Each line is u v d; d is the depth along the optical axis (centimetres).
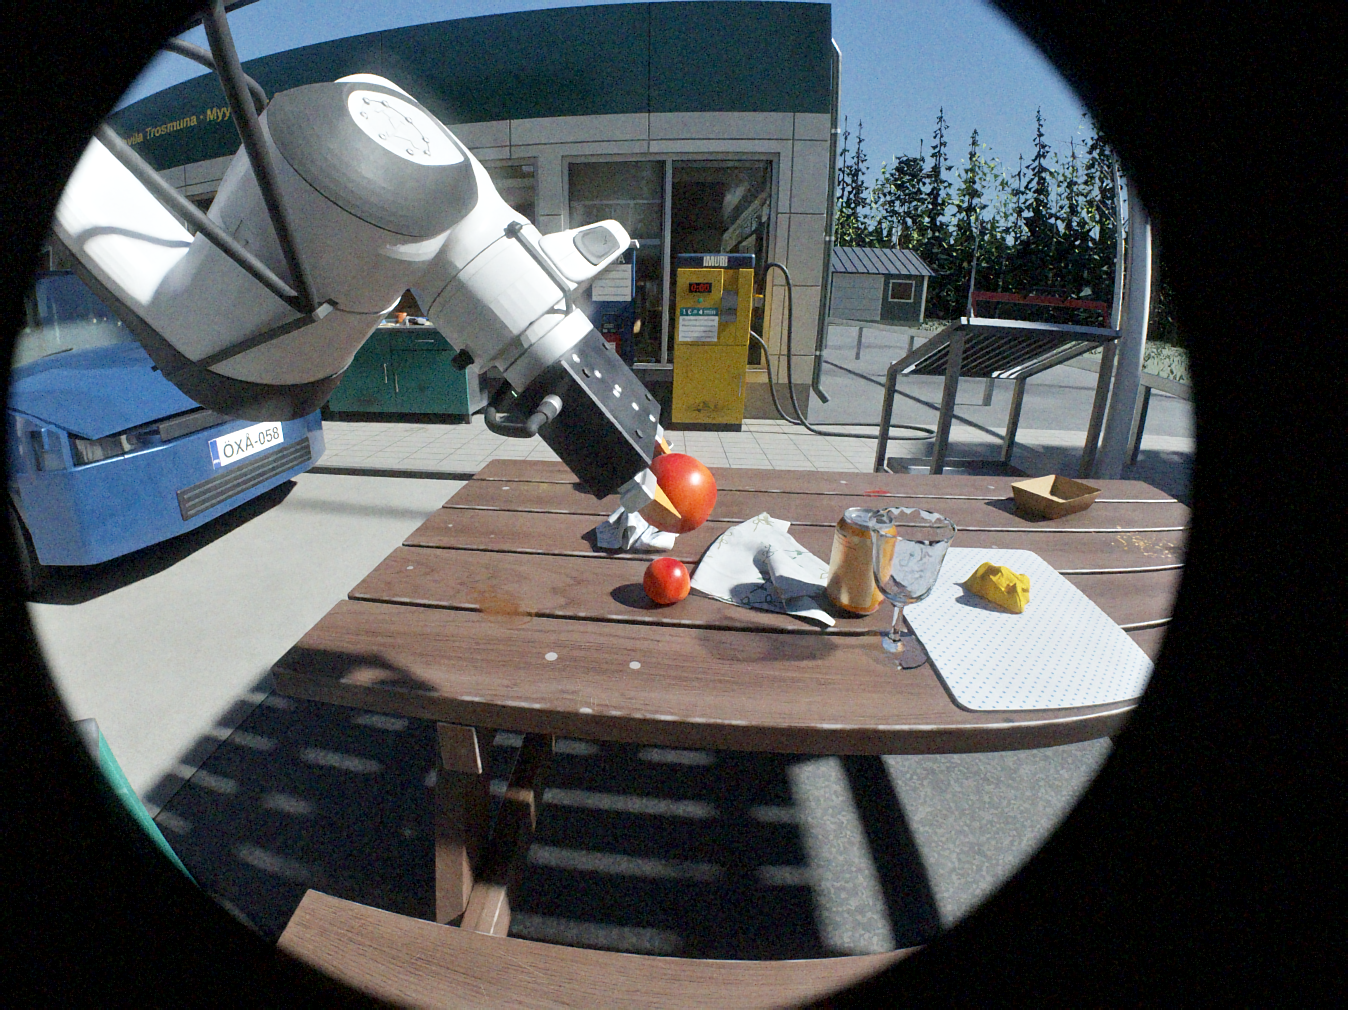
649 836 101.2
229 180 19.2
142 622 164.6
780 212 421.5
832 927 79.8
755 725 42.9
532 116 423.3
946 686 45.6
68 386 166.1
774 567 65.8
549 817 105.6
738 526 80.0
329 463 346.0
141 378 191.5
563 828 103.0
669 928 82.5
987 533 77.3
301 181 18.0
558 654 52.1
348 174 18.5
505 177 465.7
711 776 115.7
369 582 65.1
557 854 97.2
